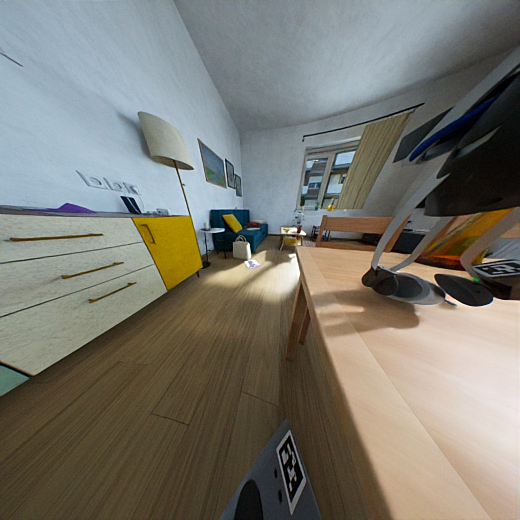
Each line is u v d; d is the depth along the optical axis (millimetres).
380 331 153
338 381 110
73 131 886
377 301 199
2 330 558
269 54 1733
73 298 644
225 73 1923
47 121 831
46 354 633
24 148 780
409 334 155
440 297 177
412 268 315
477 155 101
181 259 1136
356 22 1607
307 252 406
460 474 91
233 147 2739
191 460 495
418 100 2419
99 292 702
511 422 112
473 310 202
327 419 560
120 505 470
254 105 2303
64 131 863
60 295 619
